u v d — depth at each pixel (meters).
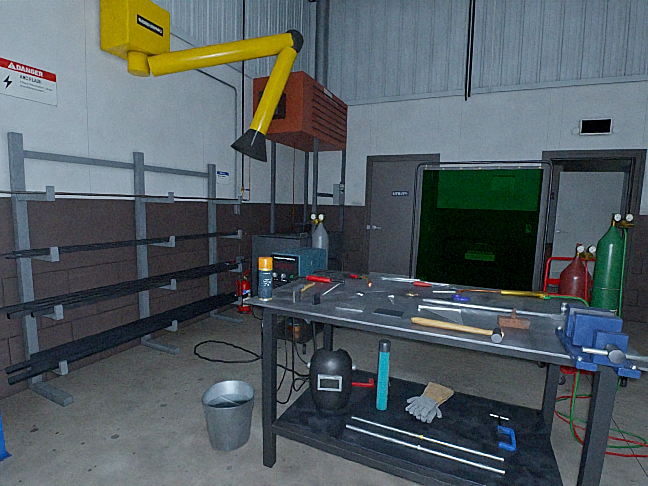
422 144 4.968
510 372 2.769
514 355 1.179
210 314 3.917
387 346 1.753
